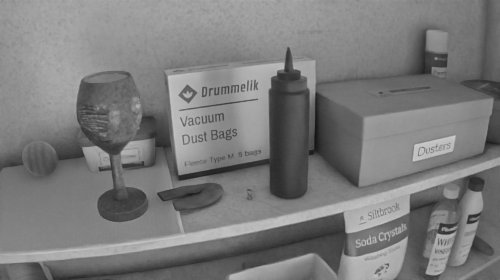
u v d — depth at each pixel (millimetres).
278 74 497
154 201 541
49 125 661
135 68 677
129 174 618
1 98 614
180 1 660
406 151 564
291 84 484
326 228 931
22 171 634
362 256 681
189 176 608
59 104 655
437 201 1035
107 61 658
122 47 658
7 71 603
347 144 572
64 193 561
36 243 432
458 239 733
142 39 664
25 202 531
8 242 423
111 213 483
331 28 759
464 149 612
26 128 648
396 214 706
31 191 565
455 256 747
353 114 538
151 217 503
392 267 721
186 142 588
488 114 603
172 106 562
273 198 546
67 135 678
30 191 565
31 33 596
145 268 824
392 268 722
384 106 559
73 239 447
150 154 636
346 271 693
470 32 871
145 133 613
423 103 569
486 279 954
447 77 892
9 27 578
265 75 598
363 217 685
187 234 472
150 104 707
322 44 765
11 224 471
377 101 583
